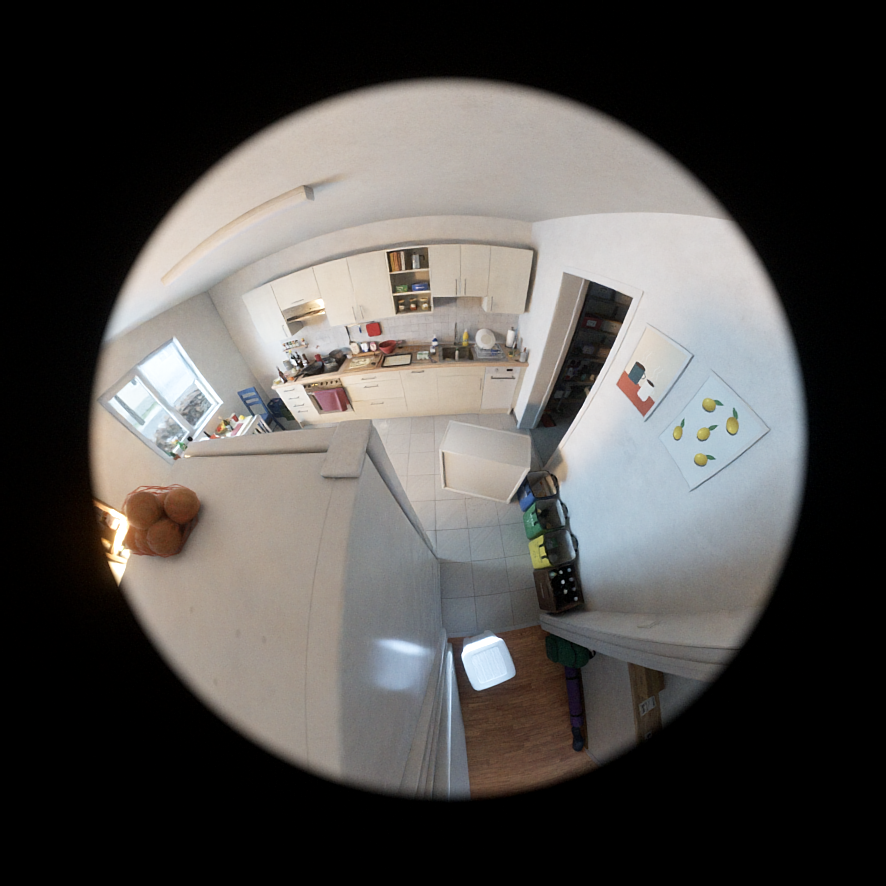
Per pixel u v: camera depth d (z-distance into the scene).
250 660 0.088
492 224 1.450
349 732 0.070
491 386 2.507
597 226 0.719
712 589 0.310
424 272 1.839
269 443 0.289
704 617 0.277
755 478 0.243
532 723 0.685
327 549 0.184
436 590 1.144
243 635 0.104
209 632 0.090
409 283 1.924
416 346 2.496
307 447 0.285
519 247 1.631
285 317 1.754
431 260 1.541
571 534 1.434
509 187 0.607
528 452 1.579
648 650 0.343
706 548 0.393
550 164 0.320
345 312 1.854
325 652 0.115
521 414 2.598
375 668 0.165
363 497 0.245
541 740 0.557
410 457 2.492
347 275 1.549
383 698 0.151
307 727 0.059
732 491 0.327
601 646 0.577
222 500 0.208
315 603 0.145
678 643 0.251
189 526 0.169
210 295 1.376
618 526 0.960
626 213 0.493
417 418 2.936
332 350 2.404
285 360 2.346
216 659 0.073
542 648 1.137
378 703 0.135
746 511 0.261
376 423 2.891
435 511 2.044
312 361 2.502
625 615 0.703
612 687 0.564
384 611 0.247
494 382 2.459
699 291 0.349
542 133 0.176
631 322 0.761
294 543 0.184
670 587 0.512
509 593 1.495
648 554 0.698
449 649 1.076
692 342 0.454
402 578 0.383
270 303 1.562
